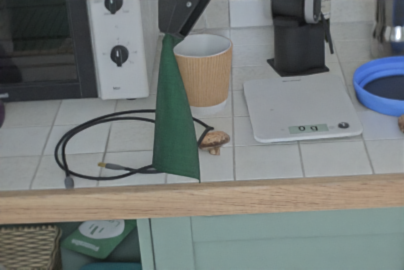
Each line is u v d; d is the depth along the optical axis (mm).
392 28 1538
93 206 1233
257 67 1578
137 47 1408
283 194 1221
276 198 1224
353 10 1729
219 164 1278
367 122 1367
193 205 1231
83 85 1440
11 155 1339
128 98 1488
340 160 1268
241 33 1729
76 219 1245
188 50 1445
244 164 1274
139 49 1409
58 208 1236
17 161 1321
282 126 1333
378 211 1264
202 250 1310
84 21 1384
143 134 1375
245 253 1312
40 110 1474
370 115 1387
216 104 1414
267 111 1380
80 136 1382
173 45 1128
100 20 1385
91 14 1381
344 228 1279
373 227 1277
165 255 1305
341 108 1375
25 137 1390
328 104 1390
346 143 1311
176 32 1090
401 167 1240
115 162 1301
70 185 1229
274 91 1444
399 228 1278
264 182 1225
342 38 1678
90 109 1466
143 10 1424
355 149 1294
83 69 1425
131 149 1334
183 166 1121
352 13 1732
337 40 1670
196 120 1396
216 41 1438
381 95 1437
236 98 1469
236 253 1312
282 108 1387
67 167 1274
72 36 1401
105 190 1231
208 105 1409
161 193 1222
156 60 1634
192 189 1221
